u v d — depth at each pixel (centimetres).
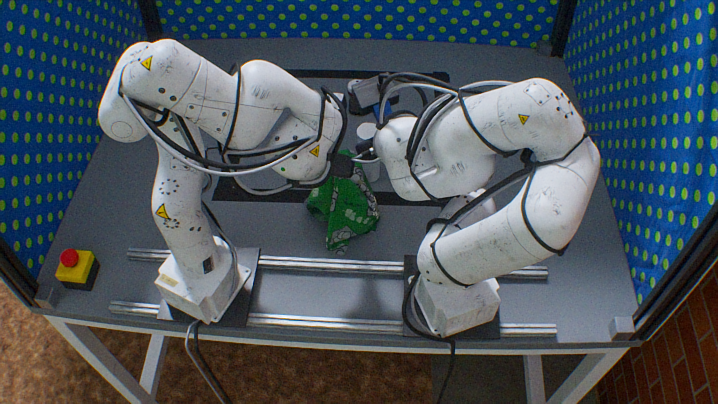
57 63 108.4
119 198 119.8
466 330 95.7
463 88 67.3
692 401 113.8
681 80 84.7
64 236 112.6
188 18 155.3
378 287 104.8
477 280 69.4
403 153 74.8
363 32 157.6
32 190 102.8
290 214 116.5
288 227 114.2
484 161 68.6
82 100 121.7
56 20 105.3
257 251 107.1
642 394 141.8
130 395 142.9
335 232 106.8
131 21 143.8
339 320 98.0
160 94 62.1
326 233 113.2
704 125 77.5
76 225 114.7
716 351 106.4
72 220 115.6
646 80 99.2
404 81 79.9
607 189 120.4
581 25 136.6
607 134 120.8
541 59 153.7
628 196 108.5
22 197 99.1
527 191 59.1
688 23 80.4
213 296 92.8
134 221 115.4
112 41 133.9
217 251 94.8
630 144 107.8
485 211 78.0
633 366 150.2
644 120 100.7
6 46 88.5
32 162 102.2
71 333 111.2
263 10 152.8
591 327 98.1
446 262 69.7
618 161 114.2
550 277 105.6
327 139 74.7
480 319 94.5
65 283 102.0
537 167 62.3
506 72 149.0
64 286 103.1
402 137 74.4
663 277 84.1
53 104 108.7
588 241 111.2
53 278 105.3
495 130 62.8
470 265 66.8
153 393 157.0
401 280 105.8
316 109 71.9
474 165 68.4
